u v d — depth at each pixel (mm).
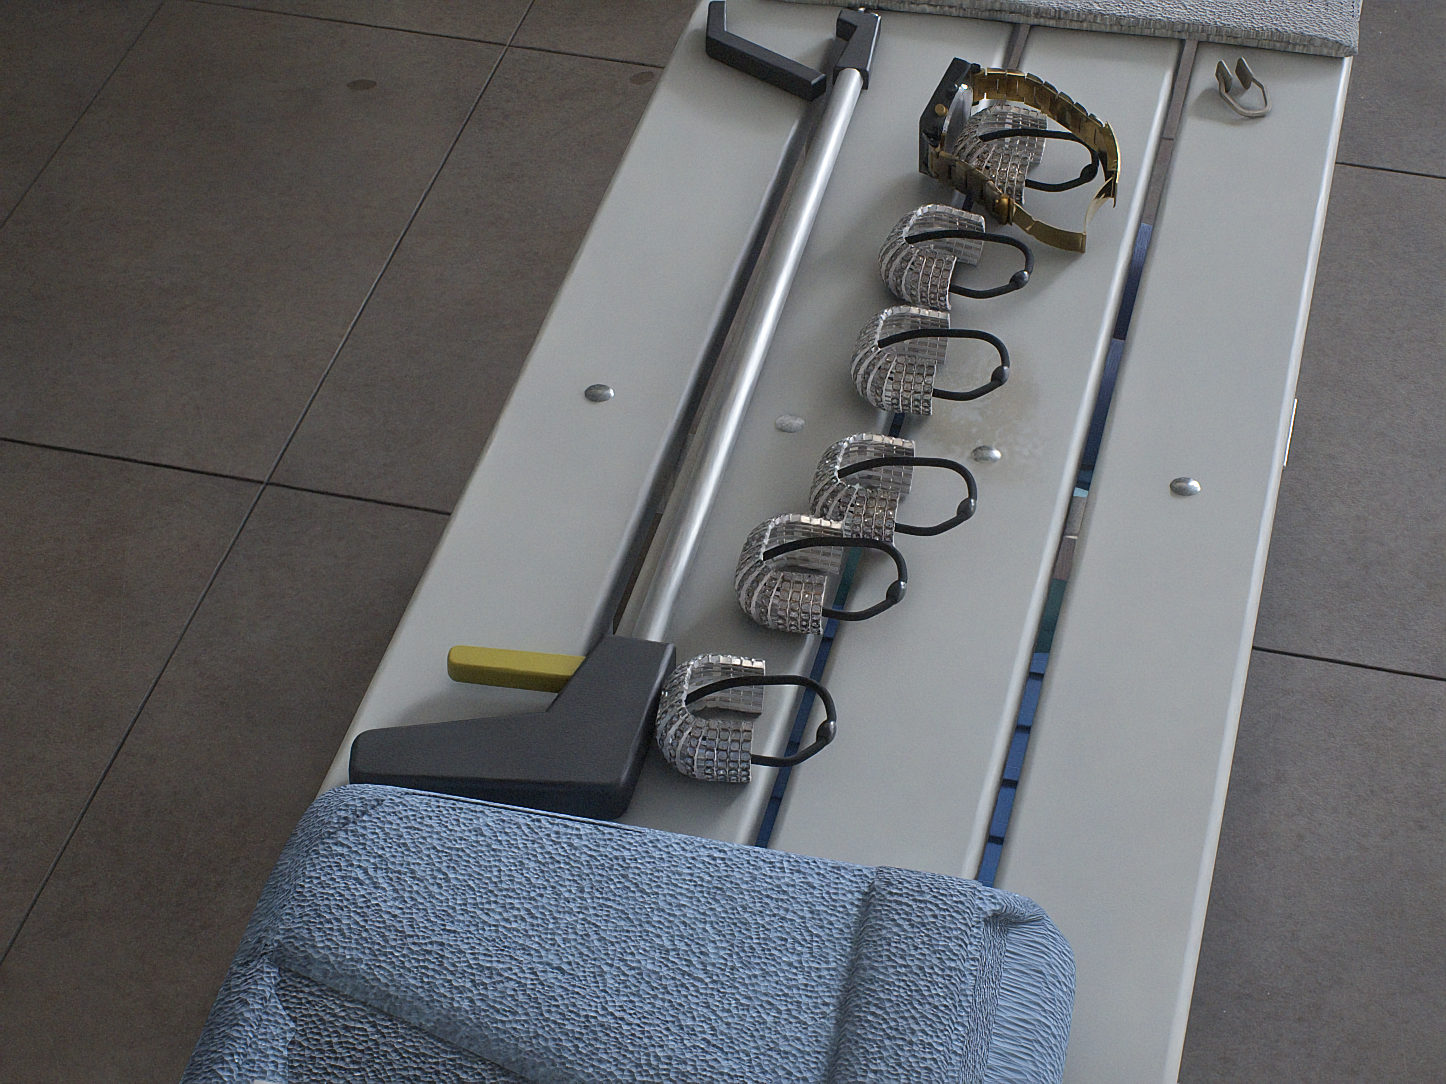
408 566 2197
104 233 2490
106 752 2054
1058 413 1583
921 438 1566
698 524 1490
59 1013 1887
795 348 1619
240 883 1969
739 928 1180
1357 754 2073
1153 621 1467
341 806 1224
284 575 2188
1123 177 1742
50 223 2499
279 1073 1123
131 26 2722
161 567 2192
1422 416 2345
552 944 1172
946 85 1712
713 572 1487
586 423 1570
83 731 2068
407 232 2499
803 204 1689
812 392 1592
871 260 1679
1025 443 1564
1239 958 1936
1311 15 1853
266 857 1986
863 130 1773
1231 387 1601
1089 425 1600
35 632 2139
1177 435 1571
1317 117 1791
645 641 1419
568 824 1219
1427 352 2404
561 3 2763
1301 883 1985
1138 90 1809
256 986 1152
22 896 1957
